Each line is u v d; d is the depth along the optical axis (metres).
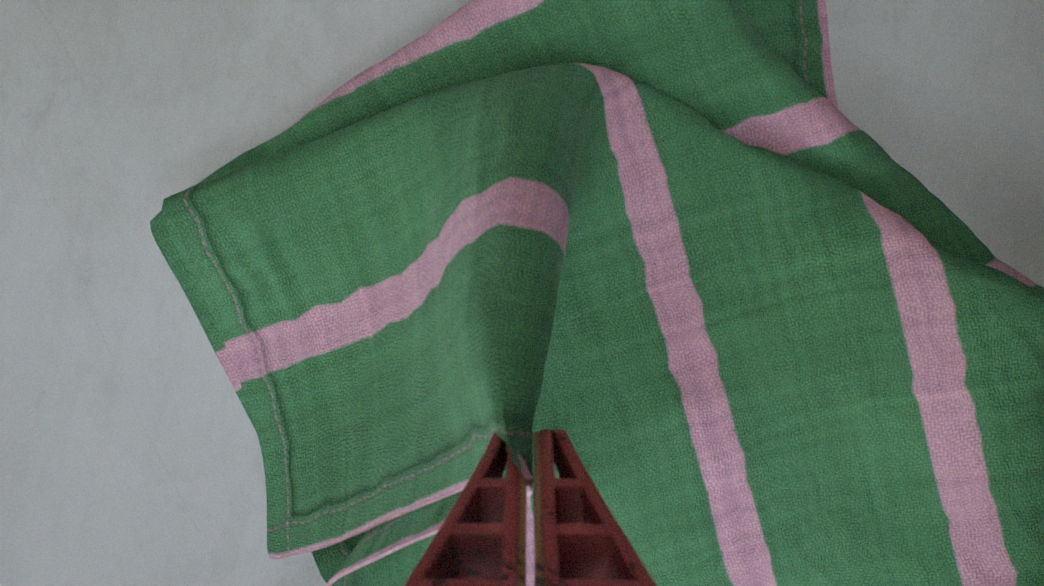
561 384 0.198
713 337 0.196
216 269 0.194
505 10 0.189
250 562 0.203
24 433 0.204
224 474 0.203
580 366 0.198
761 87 0.186
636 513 0.200
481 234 0.144
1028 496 0.185
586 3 0.186
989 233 0.202
